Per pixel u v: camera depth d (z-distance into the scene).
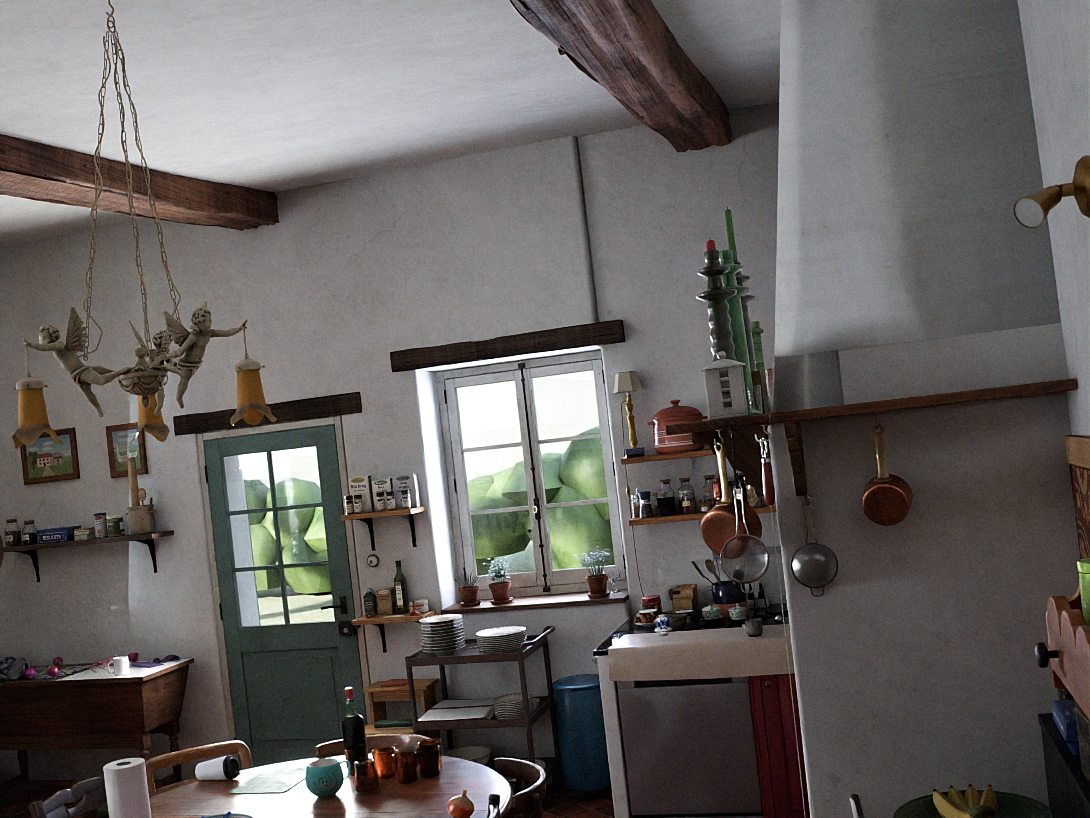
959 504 2.317
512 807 3.364
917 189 2.299
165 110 4.380
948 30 2.279
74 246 6.880
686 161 5.909
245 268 6.546
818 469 2.397
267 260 6.505
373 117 4.916
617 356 5.996
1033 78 2.183
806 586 2.396
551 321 6.031
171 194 5.453
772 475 2.507
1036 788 2.276
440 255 6.206
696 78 4.704
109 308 6.810
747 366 2.613
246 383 2.953
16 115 4.166
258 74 4.084
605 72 4.063
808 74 2.358
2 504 7.045
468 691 6.174
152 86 4.052
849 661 2.380
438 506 6.347
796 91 2.366
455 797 3.263
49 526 6.943
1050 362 2.229
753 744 4.897
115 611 6.810
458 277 6.177
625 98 4.554
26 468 6.970
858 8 2.329
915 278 2.301
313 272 6.423
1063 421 2.260
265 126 4.826
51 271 6.930
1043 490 2.271
